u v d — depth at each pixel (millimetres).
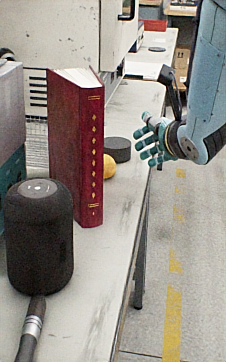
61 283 626
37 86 1229
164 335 1919
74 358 533
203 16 538
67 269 631
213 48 545
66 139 785
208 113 634
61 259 614
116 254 722
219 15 505
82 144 733
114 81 1479
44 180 636
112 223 806
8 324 579
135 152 1104
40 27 1174
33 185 621
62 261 617
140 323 1979
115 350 552
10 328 573
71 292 638
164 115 3265
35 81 1226
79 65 1190
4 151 719
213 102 615
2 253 716
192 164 3536
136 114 1373
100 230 784
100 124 731
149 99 1524
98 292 639
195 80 611
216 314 2044
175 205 2938
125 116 1353
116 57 1207
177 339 1901
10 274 626
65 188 626
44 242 590
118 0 1168
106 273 678
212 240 2584
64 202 600
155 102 1494
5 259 702
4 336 561
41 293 616
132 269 717
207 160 715
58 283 622
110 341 558
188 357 1818
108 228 791
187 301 2116
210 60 562
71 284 653
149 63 2025
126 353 1827
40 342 554
